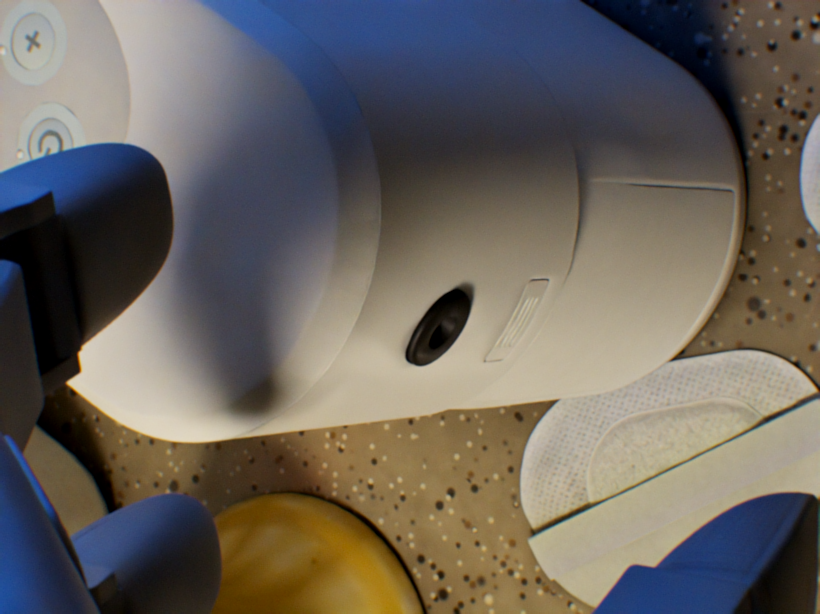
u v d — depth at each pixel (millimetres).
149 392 347
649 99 426
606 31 452
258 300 336
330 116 328
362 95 332
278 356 335
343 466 517
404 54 354
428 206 342
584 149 394
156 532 299
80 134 349
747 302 459
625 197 404
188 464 543
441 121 350
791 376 453
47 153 353
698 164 434
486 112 364
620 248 405
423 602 506
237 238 336
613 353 431
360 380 351
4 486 190
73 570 185
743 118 457
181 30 338
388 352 350
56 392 566
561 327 402
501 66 380
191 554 302
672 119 430
